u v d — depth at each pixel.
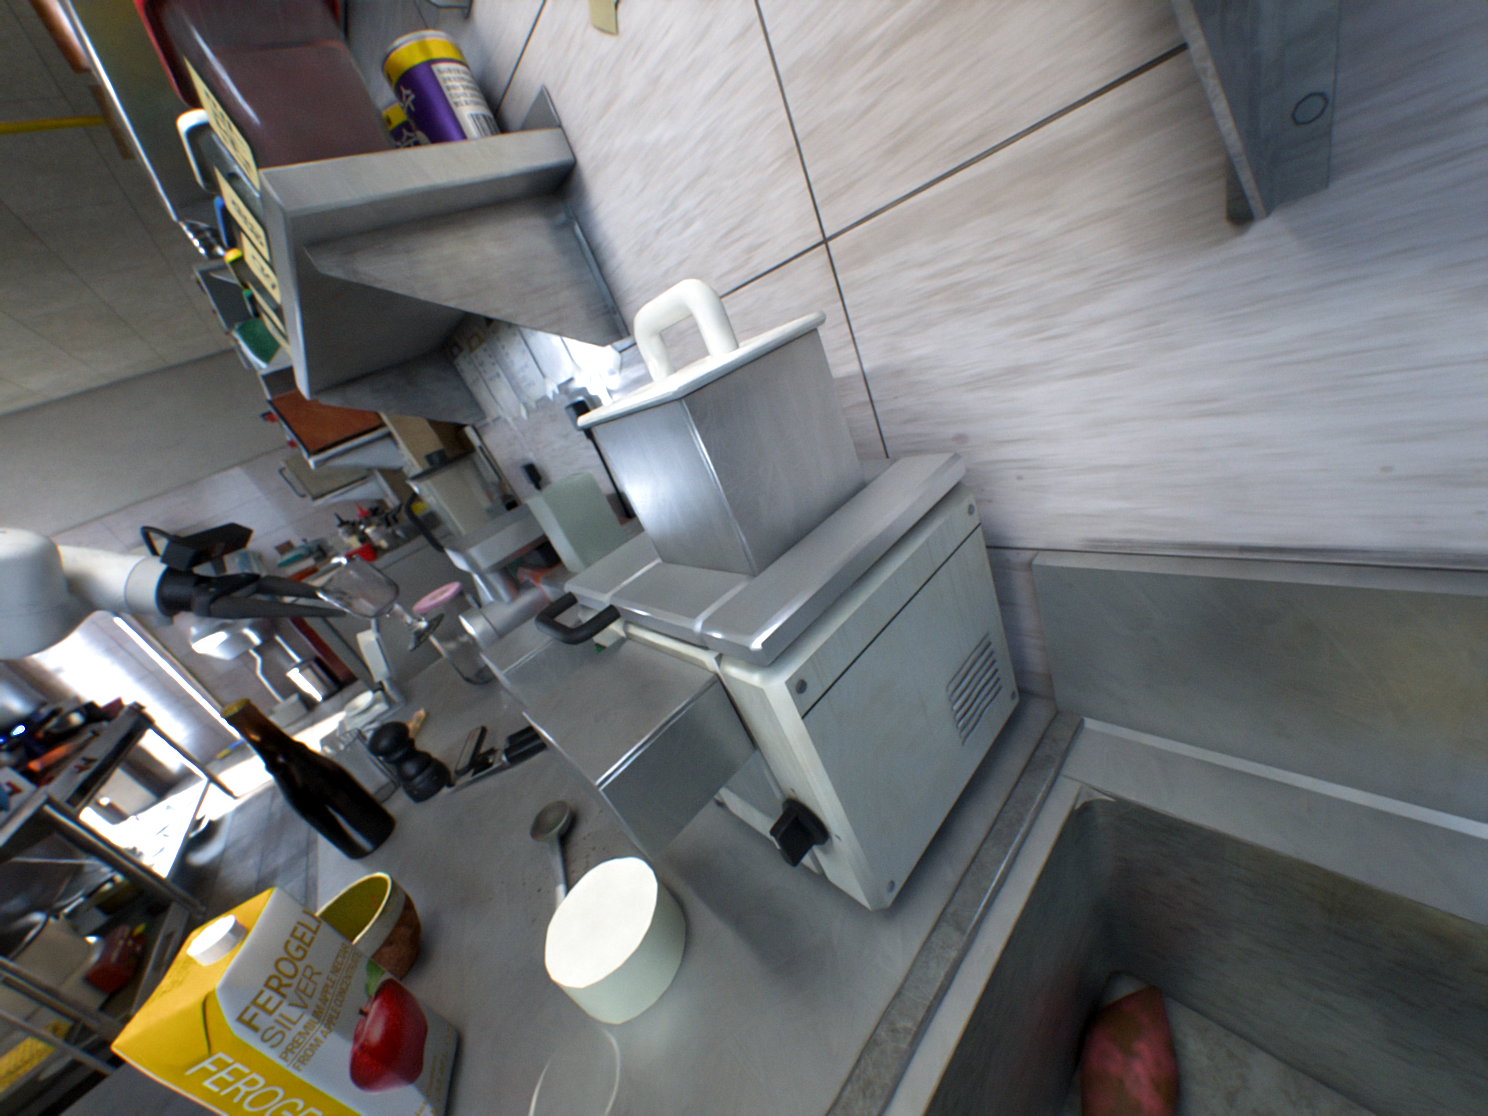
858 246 0.353
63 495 3.300
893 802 0.332
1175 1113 0.382
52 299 2.267
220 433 3.714
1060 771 0.391
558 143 0.478
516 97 0.501
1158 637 0.338
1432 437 0.226
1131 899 0.410
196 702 3.761
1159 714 0.369
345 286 0.534
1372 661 0.268
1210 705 0.339
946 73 0.271
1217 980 0.393
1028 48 0.246
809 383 0.323
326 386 0.925
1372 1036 0.325
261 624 3.740
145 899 2.123
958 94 0.273
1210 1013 0.420
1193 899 0.364
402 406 1.013
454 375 1.064
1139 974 0.457
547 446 0.949
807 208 0.363
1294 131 0.206
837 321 0.396
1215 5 0.137
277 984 0.288
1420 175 0.194
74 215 1.859
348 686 4.119
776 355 0.304
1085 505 0.345
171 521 3.603
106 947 1.778
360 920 0.488
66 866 2.618
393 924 0.445
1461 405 0.216
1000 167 0.277
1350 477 0.251
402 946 0.449
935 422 0.386
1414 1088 0.324
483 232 0.498
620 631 0.391
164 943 1.901
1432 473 0.232
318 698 3.999
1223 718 0.338
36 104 1.416
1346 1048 0.344
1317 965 0.323
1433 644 0.248
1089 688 0.398
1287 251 0.226
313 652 4.152
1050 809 0.372
